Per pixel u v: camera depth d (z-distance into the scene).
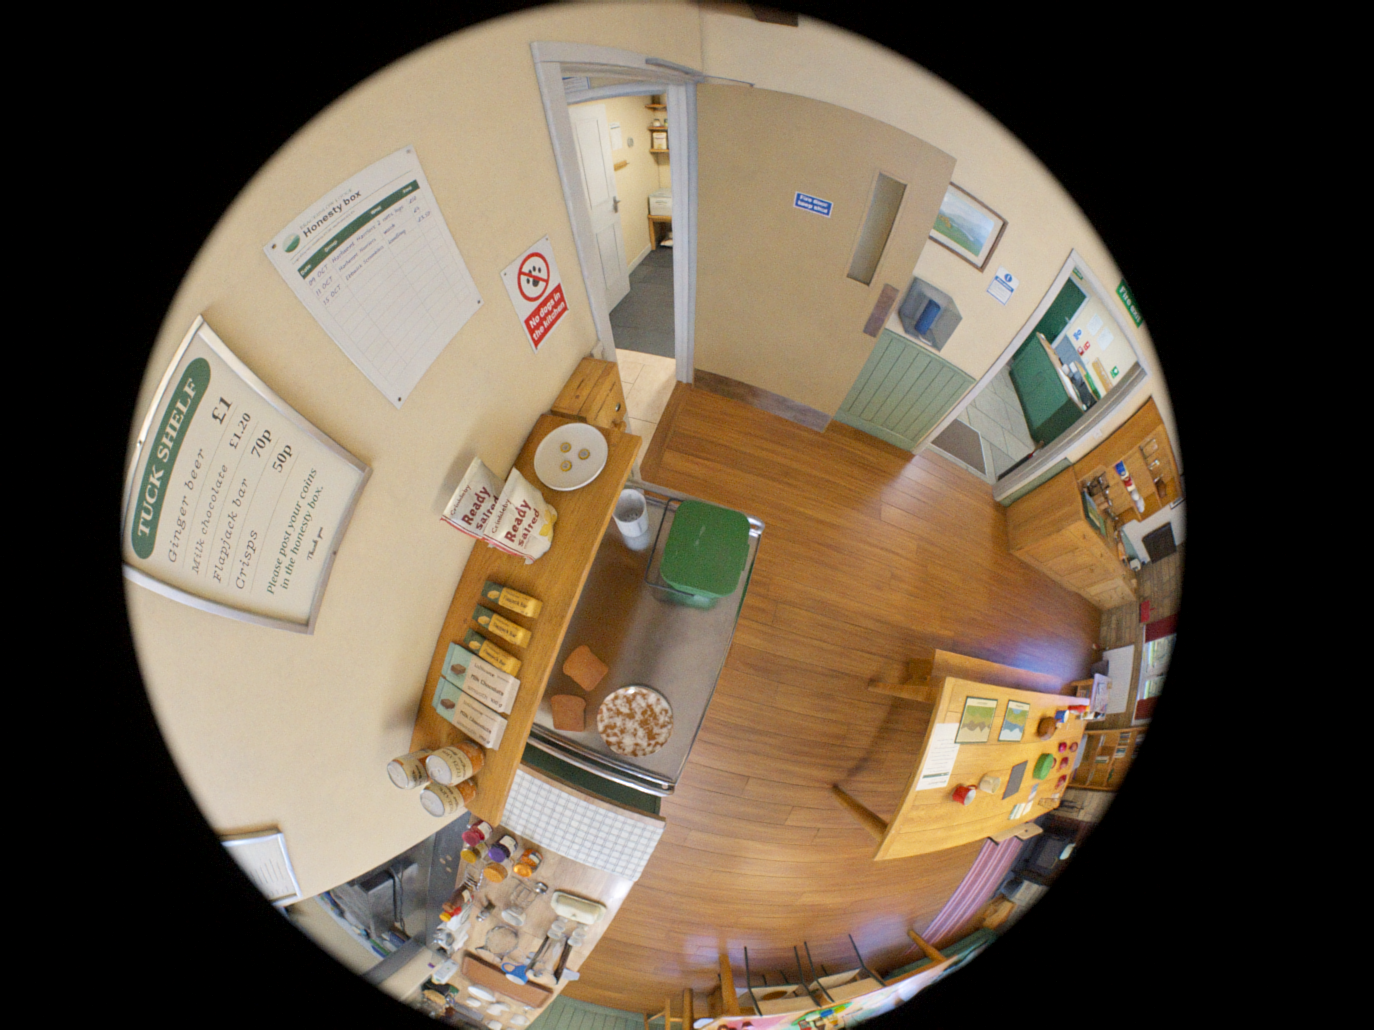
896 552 1.835
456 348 0.395
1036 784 0.528
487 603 0.564
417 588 0.469
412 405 0.360
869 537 1.882
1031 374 1.890
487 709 0.491
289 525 0.213
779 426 2.169
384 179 0.125
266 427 0.156
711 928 1.065
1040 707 0.722
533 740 0.783
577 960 0.478
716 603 0.952
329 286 0.159
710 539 0.805
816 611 1.769
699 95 0.457
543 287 0.508
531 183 0.325
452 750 0.406
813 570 1.846
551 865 0.684
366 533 0.343
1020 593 1.606
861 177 0.574
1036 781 0.538
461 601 0.567
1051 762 0.500
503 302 0.439
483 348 0.448
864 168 0.528
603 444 0.635
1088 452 0.809
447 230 0.259
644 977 0.828
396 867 0.599
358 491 0.304
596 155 1.299
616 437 0.656
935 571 1.766
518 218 0.356
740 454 2.112
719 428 2.183
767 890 1.169
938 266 0.817
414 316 0.294
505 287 0.425
